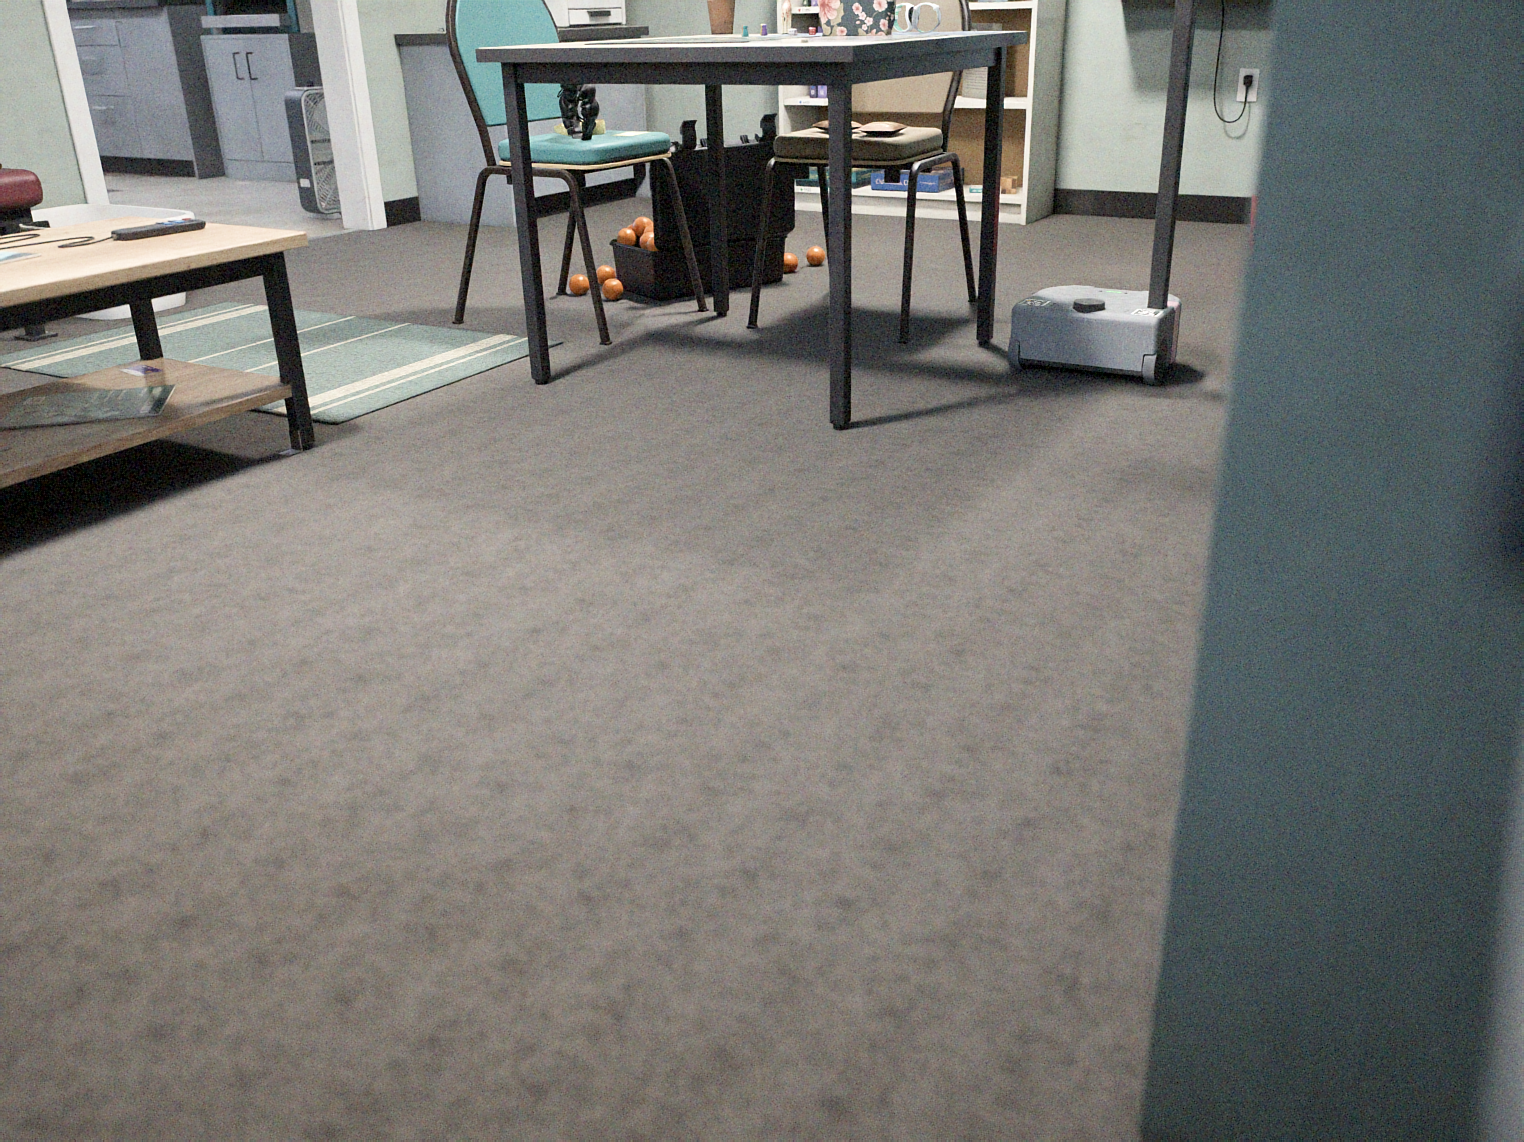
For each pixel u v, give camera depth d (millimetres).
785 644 1772
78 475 2506
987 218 3157
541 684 1683
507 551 2102
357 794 1455
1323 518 758
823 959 1186
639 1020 1120
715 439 2621
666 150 3500
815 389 2944
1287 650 797
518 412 2830
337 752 1540
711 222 3562
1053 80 4997
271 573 2041
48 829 1406
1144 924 1220
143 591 1988
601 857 1336
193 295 4122
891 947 1199
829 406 2817
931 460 2469
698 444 2593
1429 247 681
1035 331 2964
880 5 2823
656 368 3149
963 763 1485
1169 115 2746
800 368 3117
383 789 1464
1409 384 709
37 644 1827
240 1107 1041
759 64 2468
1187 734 852
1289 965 874
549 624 1848
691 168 3723
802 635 1796
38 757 1545
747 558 2052
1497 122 646
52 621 1896
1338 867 831
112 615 1910
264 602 1940
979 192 5150
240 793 1463
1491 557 189
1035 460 2455
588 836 1371
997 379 2985
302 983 1173
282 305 2499
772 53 2398
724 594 1928
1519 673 733
